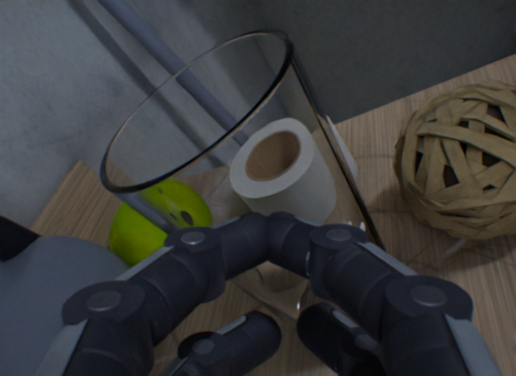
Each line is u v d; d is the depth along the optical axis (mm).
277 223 138
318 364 239
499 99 203
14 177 415
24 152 431
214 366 135
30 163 433
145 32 541
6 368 224
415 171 224
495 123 199
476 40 1011
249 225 137
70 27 529
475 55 1034
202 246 124
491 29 989
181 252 120
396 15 1001
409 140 222
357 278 110
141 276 110
